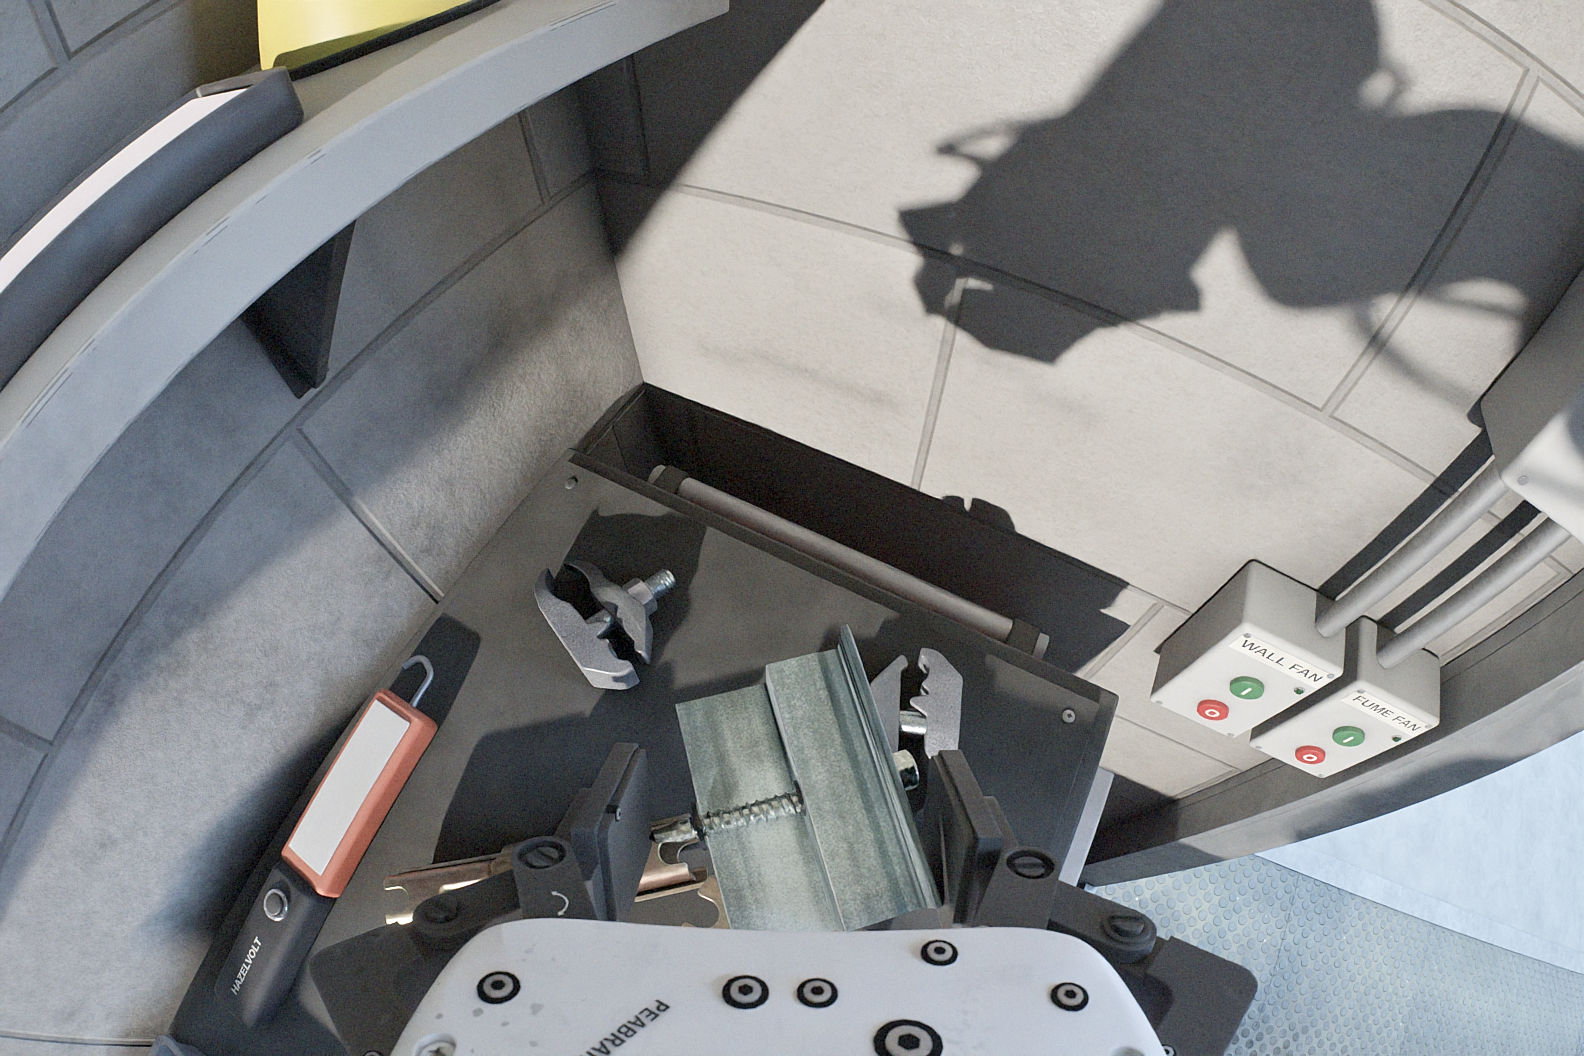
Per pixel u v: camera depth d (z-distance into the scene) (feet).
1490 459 0.788
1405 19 0.437
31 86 0.304
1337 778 1.448
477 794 1.197
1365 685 1.137
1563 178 0.413
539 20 0.444
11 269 0.234
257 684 1.061
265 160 0.330
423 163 0.406
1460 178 0.539
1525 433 0.598
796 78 0.994
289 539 1.045
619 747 0.492
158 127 0.339
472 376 1.342
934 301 1.259
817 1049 0.205
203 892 0.994
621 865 0.418
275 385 0.902
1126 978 0.300
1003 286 1.151
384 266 1.008
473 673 1.336
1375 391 0.869
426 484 1.344
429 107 0.383
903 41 0.859
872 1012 0.227
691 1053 0.201
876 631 1.392
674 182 1.310
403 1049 0.186
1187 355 1.052
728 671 1.346
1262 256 0.835
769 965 0.257
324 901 1.011
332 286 0.610
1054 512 1.561
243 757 1.062
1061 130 0.861
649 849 0.510
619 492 1.589
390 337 1.094
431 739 1.243
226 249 0.298
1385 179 0.621
